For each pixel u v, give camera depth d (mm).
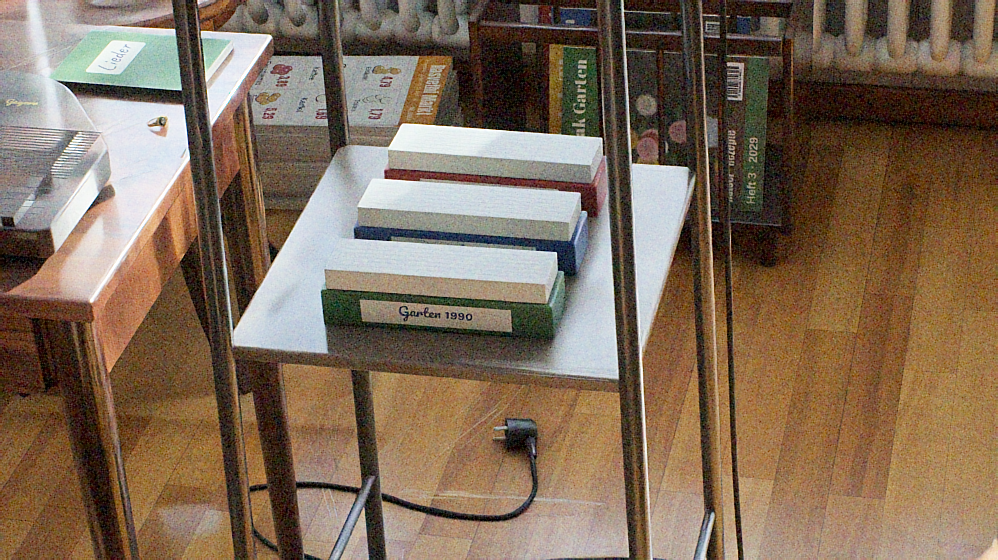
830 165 3318
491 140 2075
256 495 2739
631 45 2942
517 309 1884
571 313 1927
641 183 2102
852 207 3216
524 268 1890
